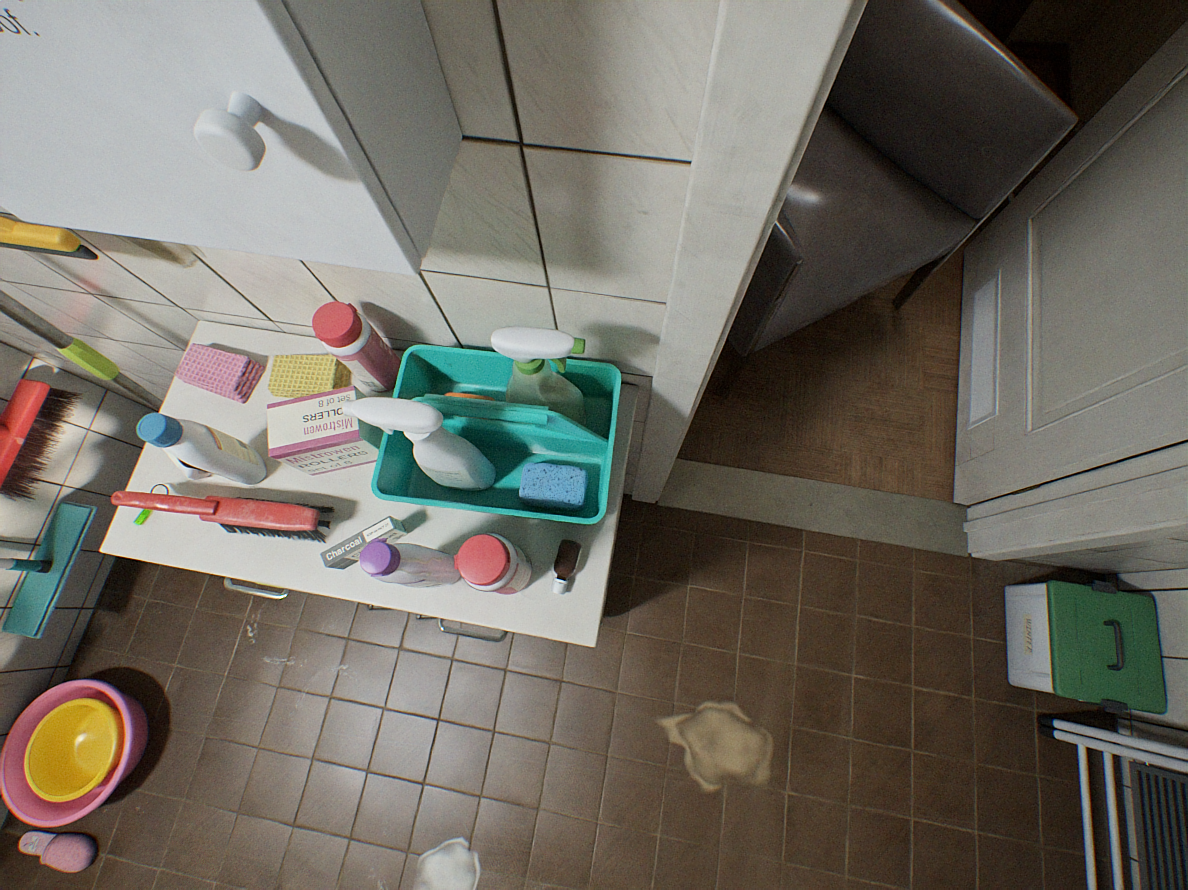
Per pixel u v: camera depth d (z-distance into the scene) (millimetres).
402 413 556
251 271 728
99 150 328
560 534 787
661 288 598
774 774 1418
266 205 351
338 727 1488
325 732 1485
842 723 1447
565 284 624
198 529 808
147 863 1409
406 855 1395
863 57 1313
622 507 1638
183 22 235
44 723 1419
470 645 1538
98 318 1005
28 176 367
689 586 1565
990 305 1620
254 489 824
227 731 1494
